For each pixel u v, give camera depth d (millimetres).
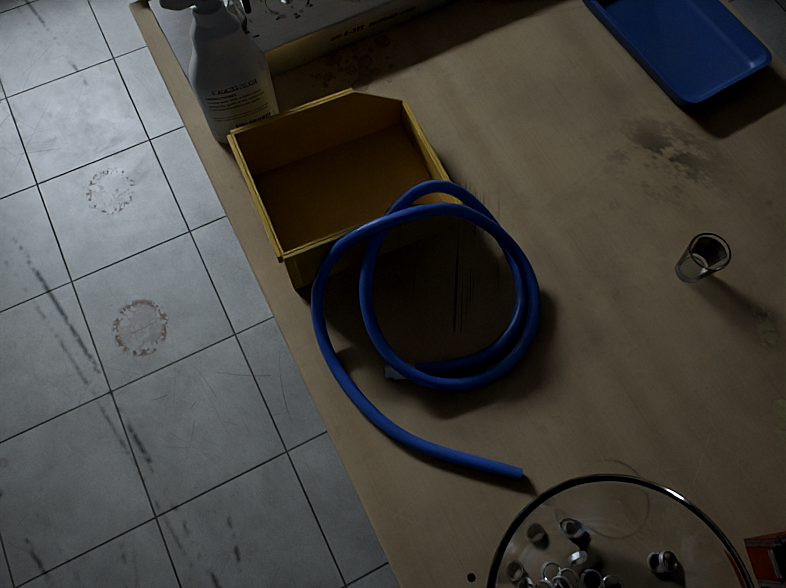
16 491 1517
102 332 1662
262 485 1528
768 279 798
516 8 953
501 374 739
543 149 864
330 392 741
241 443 1563
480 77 907
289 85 898
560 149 864
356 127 839
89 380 1616
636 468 714
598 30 939
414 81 903
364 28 909
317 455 1554
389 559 678
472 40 930
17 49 1991
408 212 687
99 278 1716
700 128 879
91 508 1505
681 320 778
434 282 792
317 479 1534
